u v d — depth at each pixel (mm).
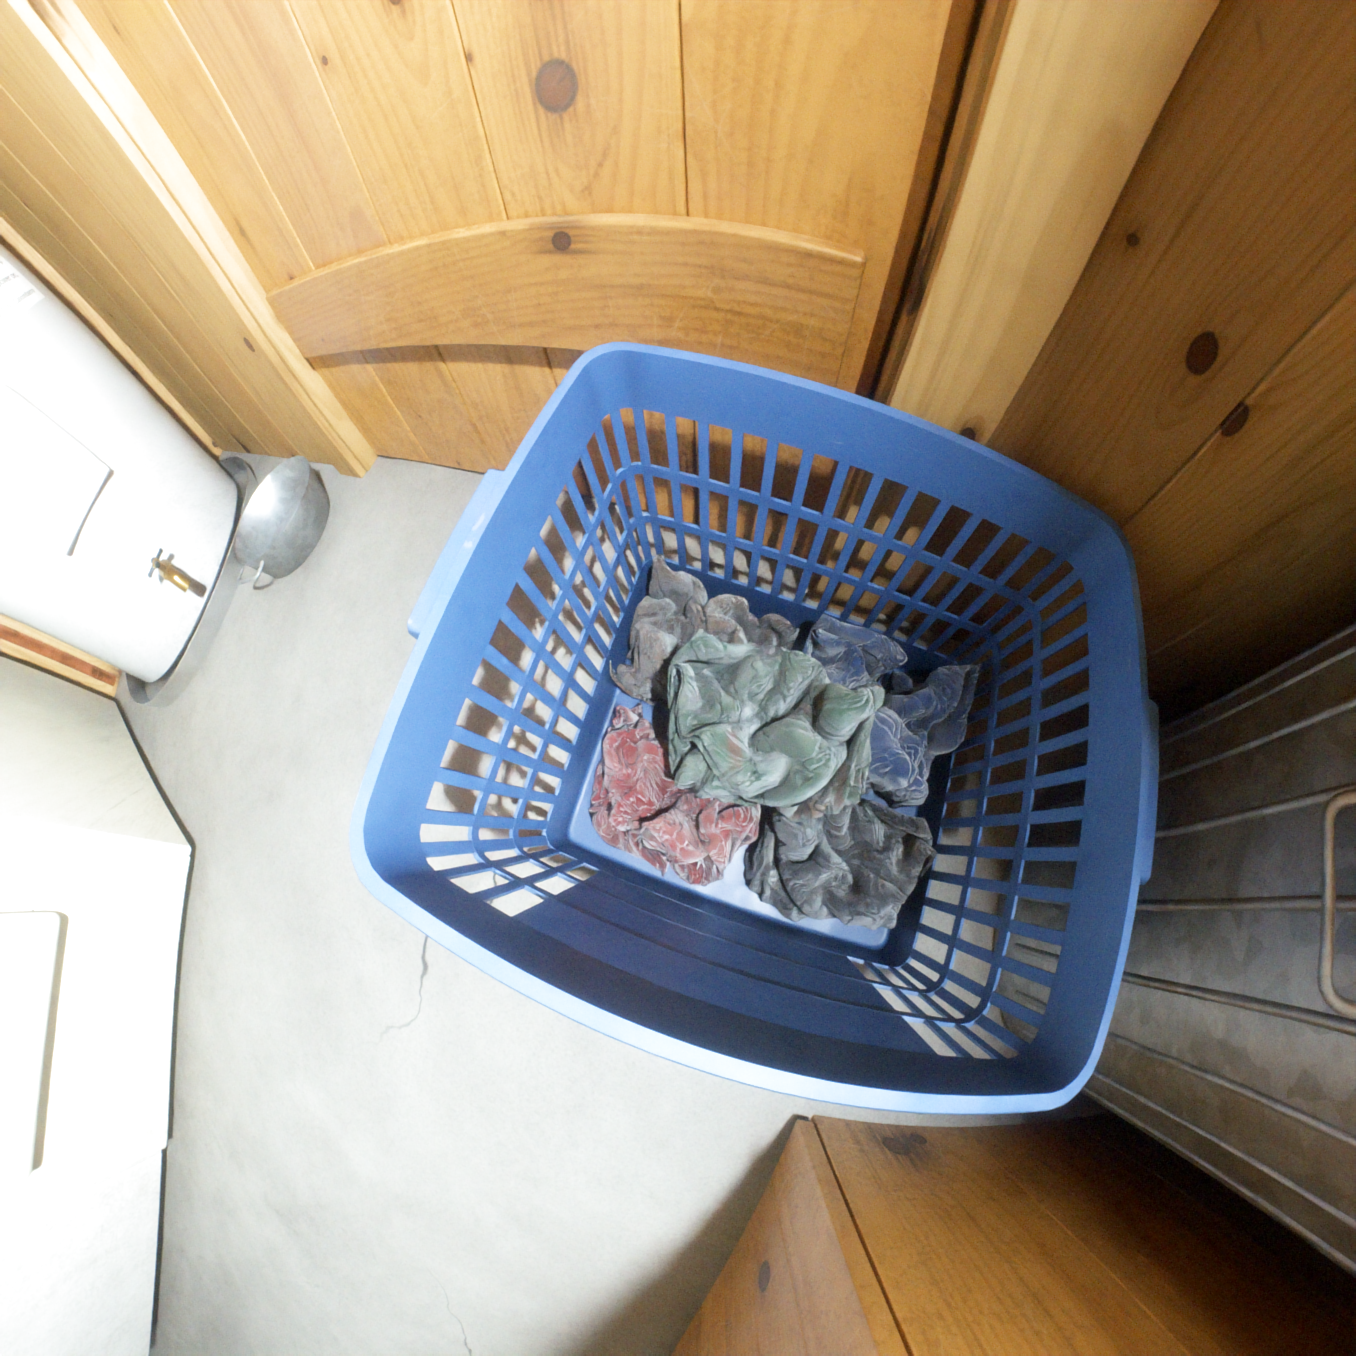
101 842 237
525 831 469
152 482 369
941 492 289
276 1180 262
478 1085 373
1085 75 53
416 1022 394
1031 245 137
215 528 545
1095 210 100
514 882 272
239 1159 259
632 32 117
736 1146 353
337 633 553
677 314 294
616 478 377
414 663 211
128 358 364
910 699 414
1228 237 65
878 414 258
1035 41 53
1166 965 164
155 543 399
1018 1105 132
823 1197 225
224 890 425
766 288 254
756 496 367
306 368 446
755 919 420
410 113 156
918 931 370
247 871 439
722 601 463
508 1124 358
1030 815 276
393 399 500
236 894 425
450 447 576
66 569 234
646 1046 156
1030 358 193
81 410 198
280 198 197
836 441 291
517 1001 409
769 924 416
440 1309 222
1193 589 256
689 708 342
